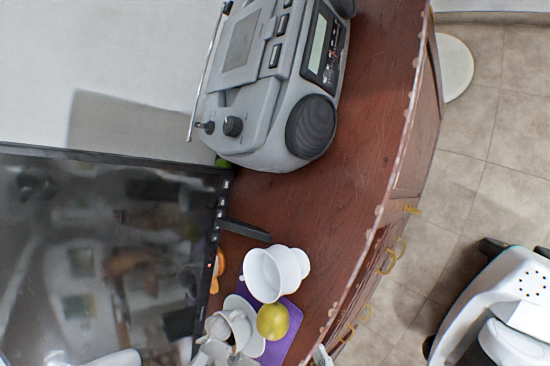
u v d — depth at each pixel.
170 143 0.495
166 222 0.311
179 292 0.367
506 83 0.483
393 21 0.220
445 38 0.617
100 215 0.236
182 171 0.306
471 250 0.572
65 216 0.202
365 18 0.250
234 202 0.462
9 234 0.152
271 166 0.267
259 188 0.402
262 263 0.315
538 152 0.415
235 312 0.353
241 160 0.267
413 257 0.734
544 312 0.205
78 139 0.343
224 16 0.462
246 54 0.233
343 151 0.278
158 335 0.357
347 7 0.226
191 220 0.343
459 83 0.599
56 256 0.200
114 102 0.373
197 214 0.347
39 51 0.233
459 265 0.597
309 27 0.200
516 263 0.285
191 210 0.337
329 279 0.278
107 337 0.275
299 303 0.312
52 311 0.201
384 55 0.233
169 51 0.413
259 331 0.290
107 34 0.310
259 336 0.358
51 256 0.195
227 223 0.375
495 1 0.395
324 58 0.222
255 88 0.224
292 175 0.344
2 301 0.146
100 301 0.257
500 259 0.356
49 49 0.245
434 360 0.385
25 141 0.265
